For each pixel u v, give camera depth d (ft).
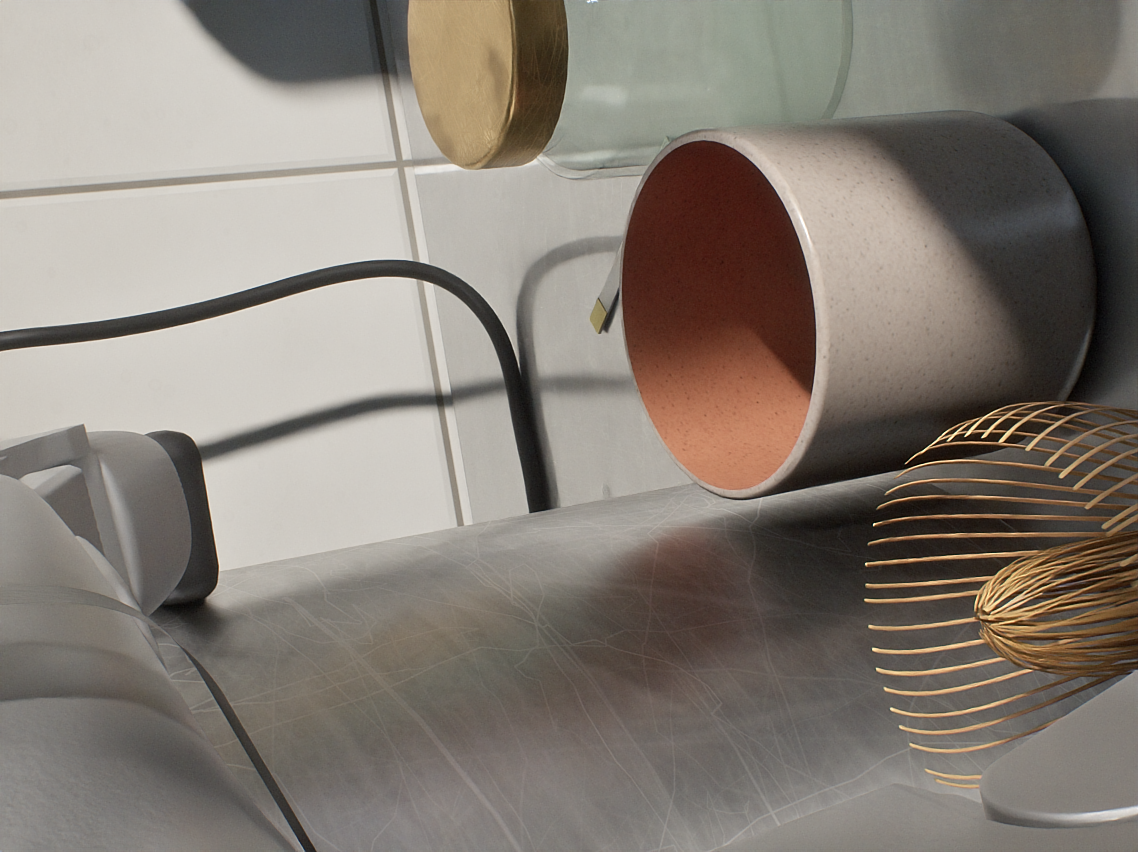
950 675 1.094
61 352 2.101
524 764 0.969
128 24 2.176
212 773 0.279
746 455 1.318
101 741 0.268
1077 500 1.305
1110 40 1.213
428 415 2.313
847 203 1.143
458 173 2.172
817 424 1.142
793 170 1.146
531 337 2.059
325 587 1.132
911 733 1.049
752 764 1.002
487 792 0.947
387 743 0.964
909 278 1.147
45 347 2.093
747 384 1.377
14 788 0.254
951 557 0.935
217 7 2.231
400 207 2.322
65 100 2.131
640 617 1.100
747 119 1.610
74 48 2.142
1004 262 1.186
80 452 0.615
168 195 2.179
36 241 2.100
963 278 1.168
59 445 0.605
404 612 1.089
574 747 0.986
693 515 1.262
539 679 1.030
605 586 1.133
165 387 2.155
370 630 1.064
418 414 2.307
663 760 0.990
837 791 1.003
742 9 1.592
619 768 0.979
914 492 1.305
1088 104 1.239
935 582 0.933
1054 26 1.258
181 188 2.188
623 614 1.101
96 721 0.273
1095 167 1.242
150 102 2.179
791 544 1.205
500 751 0.974
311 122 2.275
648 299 1.347
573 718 1.005
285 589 1.132
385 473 2.278
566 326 1.978
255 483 2.197
